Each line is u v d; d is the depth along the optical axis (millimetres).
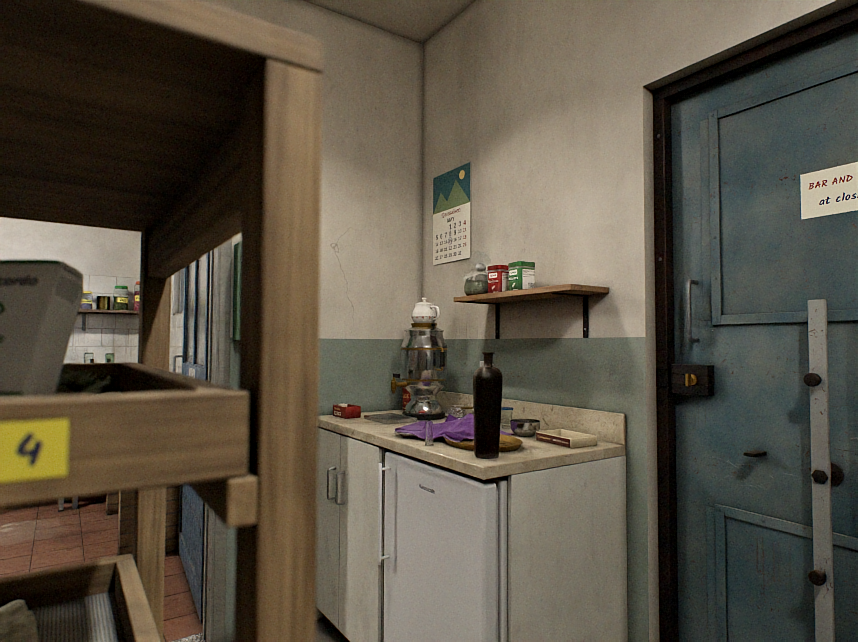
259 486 256
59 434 214
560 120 2058
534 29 2186
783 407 1484
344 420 2323
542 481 1567
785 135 1494
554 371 2050
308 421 270
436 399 2664
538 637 1540
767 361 1520
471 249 2488
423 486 1713
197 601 2467
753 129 1565
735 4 1526
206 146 383
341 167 2593
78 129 353
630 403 1774
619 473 1759
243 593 271
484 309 2400
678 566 1722
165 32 243
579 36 1991
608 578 1713
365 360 2632
